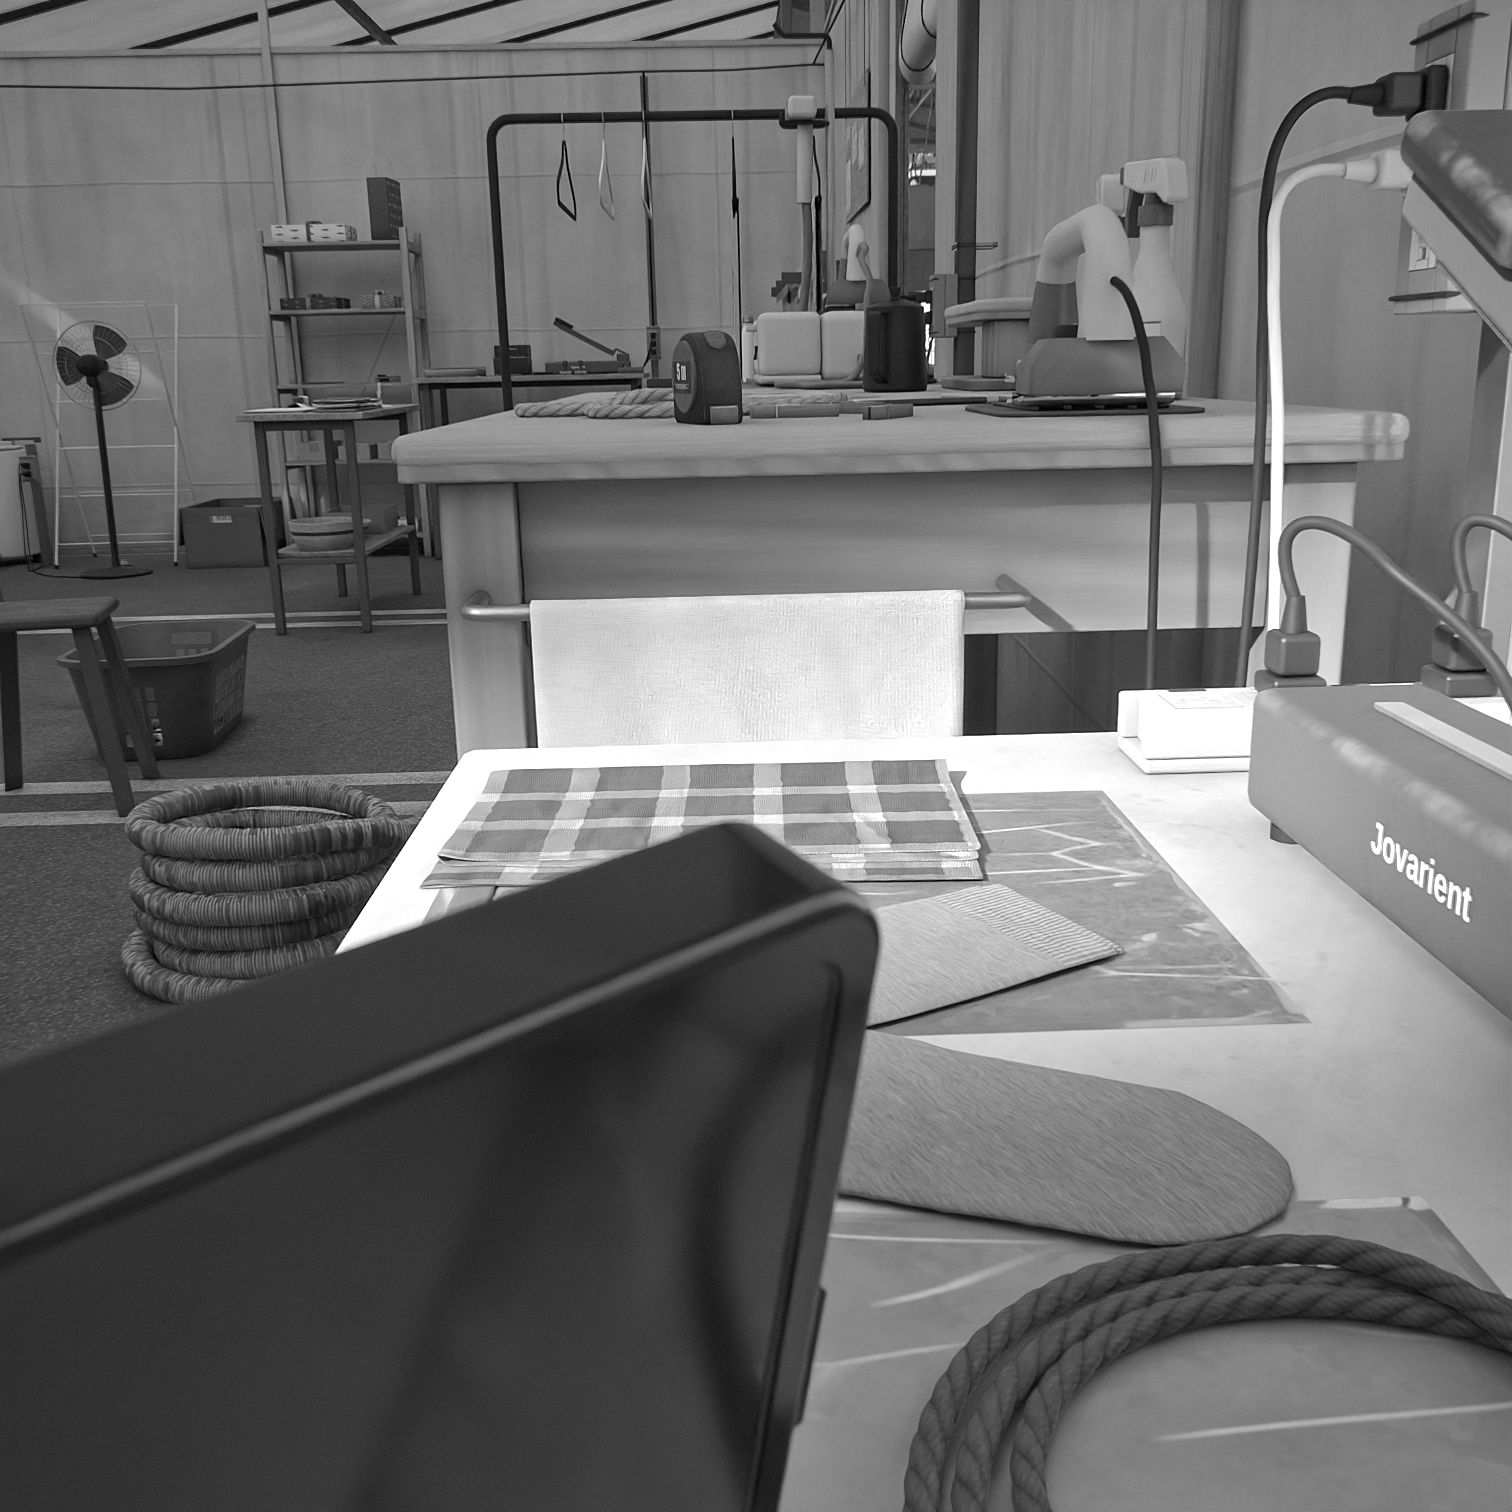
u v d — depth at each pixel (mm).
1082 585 1113
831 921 85
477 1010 72
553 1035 73
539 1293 82
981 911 548
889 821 657
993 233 3216
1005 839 645
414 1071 68
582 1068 76
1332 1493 272
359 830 2327
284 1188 65
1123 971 504
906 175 4947
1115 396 1125
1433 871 484
